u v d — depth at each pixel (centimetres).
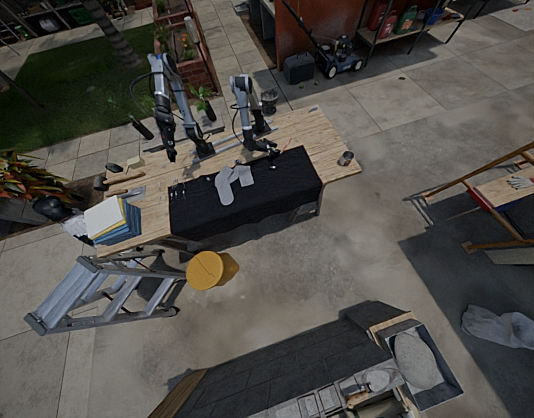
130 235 77.7
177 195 87.5
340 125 214.0
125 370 130.2
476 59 244.6
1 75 236.6
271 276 149.0
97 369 131.8
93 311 148.9
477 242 147.0
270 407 72.2
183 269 157.3
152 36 355.1
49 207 110.9
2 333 147.6
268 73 270.0
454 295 132.9
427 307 131.2
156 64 58.9
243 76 59.4
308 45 248.9
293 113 105.5
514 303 127.9
